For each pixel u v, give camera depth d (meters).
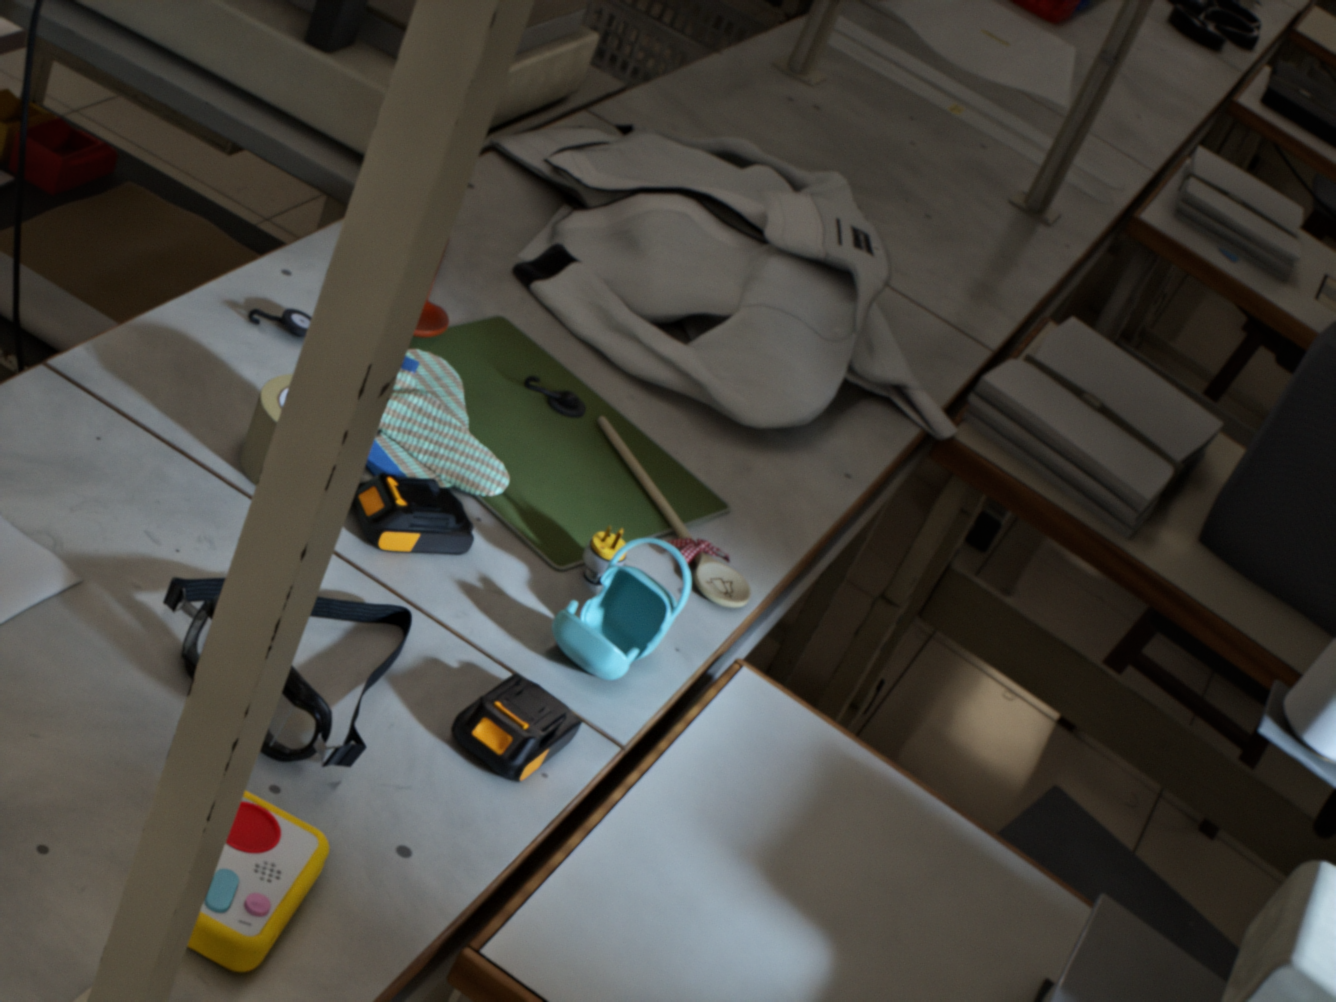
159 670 1.680
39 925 1.455
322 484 1.030
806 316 2.195
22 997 1.405
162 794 1.215
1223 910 3.073
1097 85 2.812
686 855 1.678
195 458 1.907
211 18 2.478
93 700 1.635
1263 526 2.283
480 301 2.265
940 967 1.658
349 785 1.637
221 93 2.522
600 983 1.548
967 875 1.755
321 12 2.390
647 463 2.098
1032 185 2.976
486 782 1.680
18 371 2.851
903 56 3.380
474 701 1.751
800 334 2.195
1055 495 2.318
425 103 0.885
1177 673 3.555
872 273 2.205
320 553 1.080
